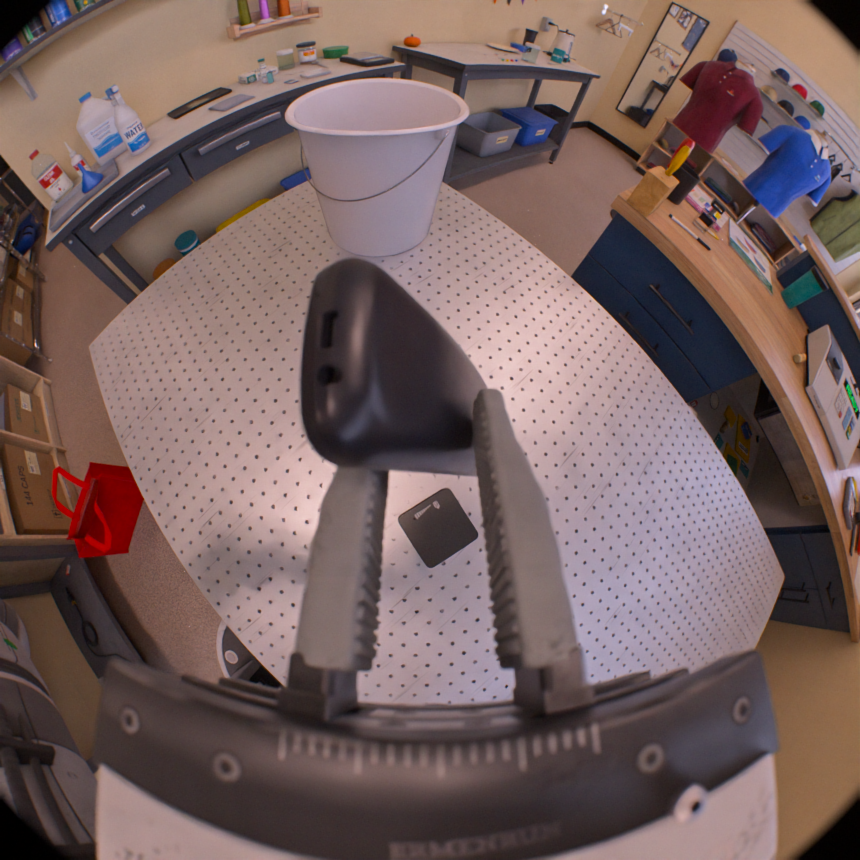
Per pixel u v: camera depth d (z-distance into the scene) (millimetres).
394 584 394
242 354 453
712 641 403
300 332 473
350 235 473
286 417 436
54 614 625
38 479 739
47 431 922
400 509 422
